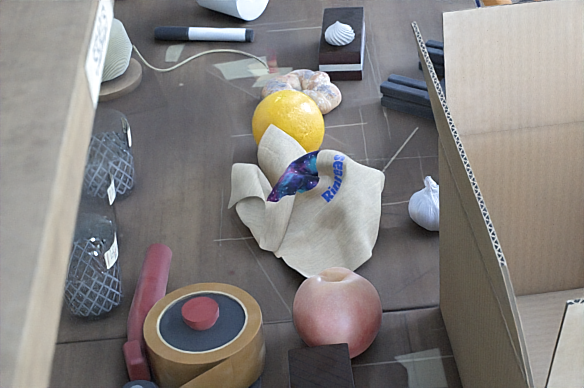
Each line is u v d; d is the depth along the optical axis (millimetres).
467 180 686
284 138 1158
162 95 1373
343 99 1326
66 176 327
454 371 952
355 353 952
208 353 921
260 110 1189
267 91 1318
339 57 1340
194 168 1238
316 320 932
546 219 963
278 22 1501
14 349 261
